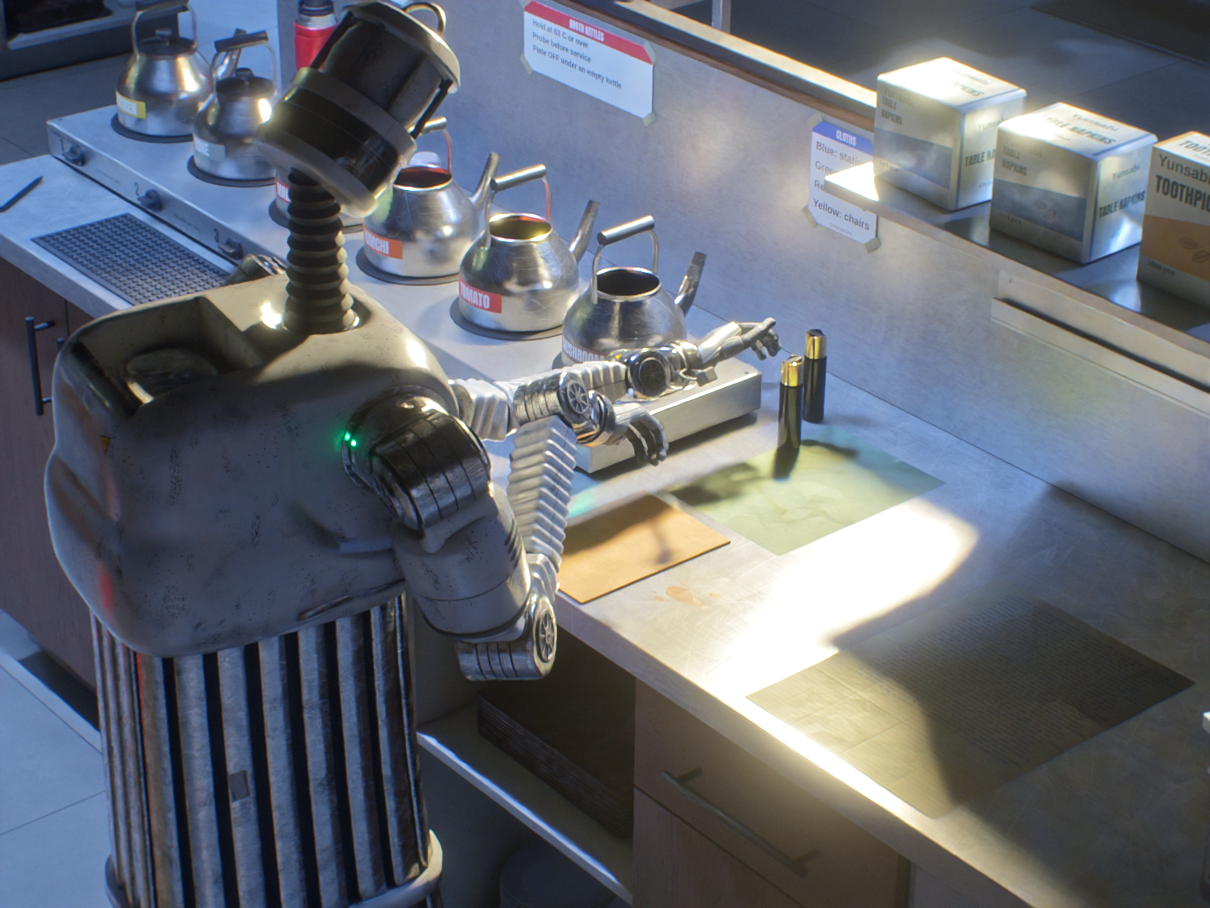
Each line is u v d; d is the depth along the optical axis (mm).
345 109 2587
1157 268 2979
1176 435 3216
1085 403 3319
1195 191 2903
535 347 3606
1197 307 2945
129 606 2610
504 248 3611
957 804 2788
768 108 3623
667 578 3191
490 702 3518
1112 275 3019
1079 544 3276
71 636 4406
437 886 3028
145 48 4256
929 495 3382
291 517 2626
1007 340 3393
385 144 2608
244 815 2796
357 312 2747
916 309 3510
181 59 4245
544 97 4023
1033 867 2696
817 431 3535
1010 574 3209
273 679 2737
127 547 2590
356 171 2595
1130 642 3077
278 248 3891
